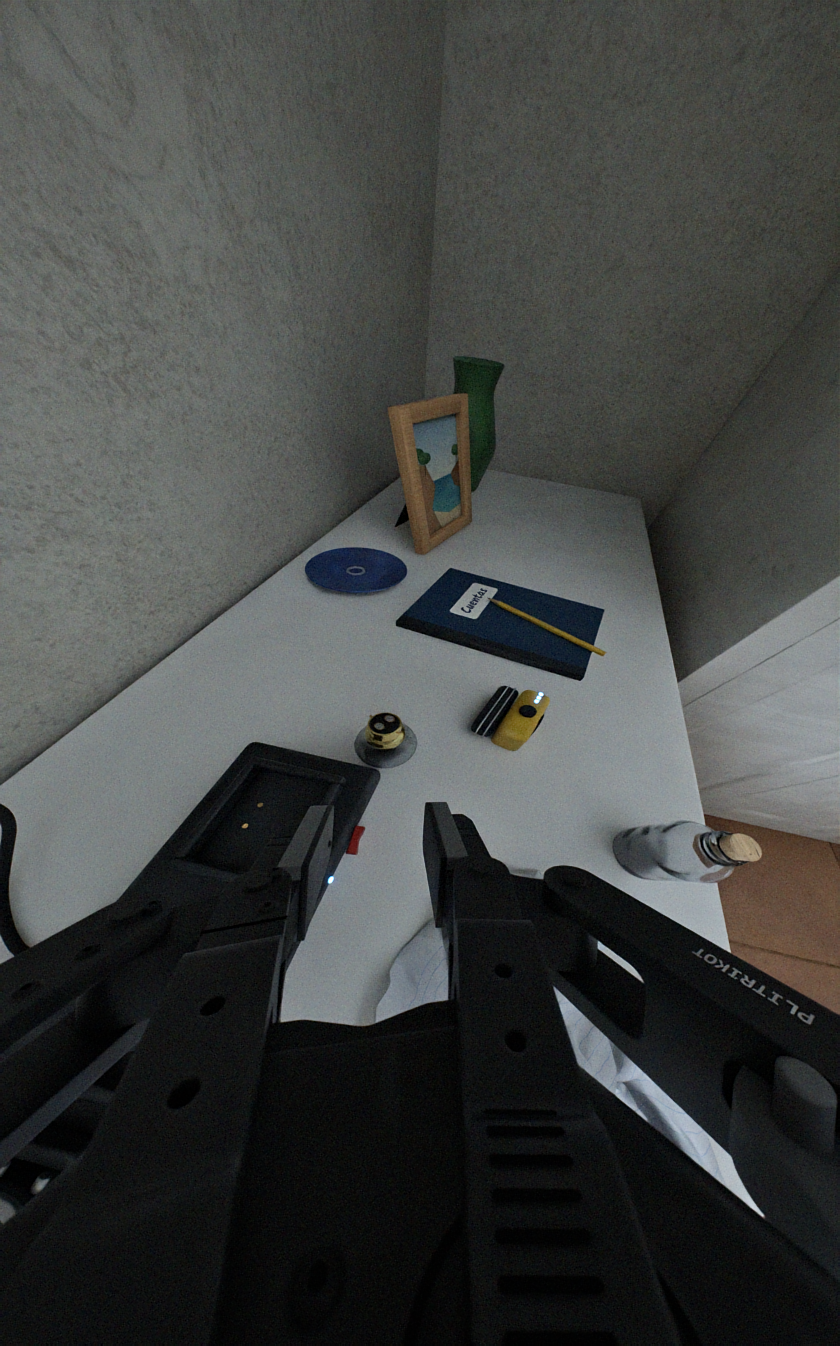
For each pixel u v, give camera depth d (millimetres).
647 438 701
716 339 567
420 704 327
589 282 543
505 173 476
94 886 209
